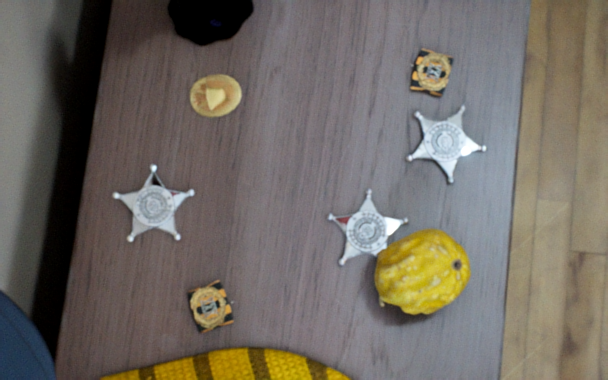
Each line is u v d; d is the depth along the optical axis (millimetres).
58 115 1132
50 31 1068
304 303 979
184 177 1002
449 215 994
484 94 1016
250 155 1006
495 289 981
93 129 1012
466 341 972
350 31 1029
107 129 1011
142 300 980
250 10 1013
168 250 989
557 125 1485
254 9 1033
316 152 1006
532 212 1462
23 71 995
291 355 964
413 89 1017
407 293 928
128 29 1030
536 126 1485
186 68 1022
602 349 1426
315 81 1019
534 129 1484
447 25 1029
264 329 974
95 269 986
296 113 1013
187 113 1014
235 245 989
